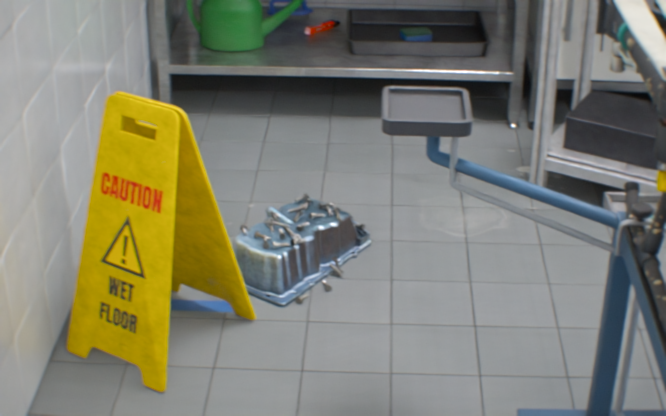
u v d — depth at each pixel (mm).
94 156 3141
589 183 3556
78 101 2950
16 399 2473
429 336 2842
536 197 2191
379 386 2667
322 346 2803
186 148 2571
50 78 2684
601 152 3364
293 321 2898
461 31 4117
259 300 2975
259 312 2927
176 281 2966
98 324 2697
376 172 3605
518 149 3758
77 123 2948
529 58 3965
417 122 2225
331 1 4367
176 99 4084
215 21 3891
